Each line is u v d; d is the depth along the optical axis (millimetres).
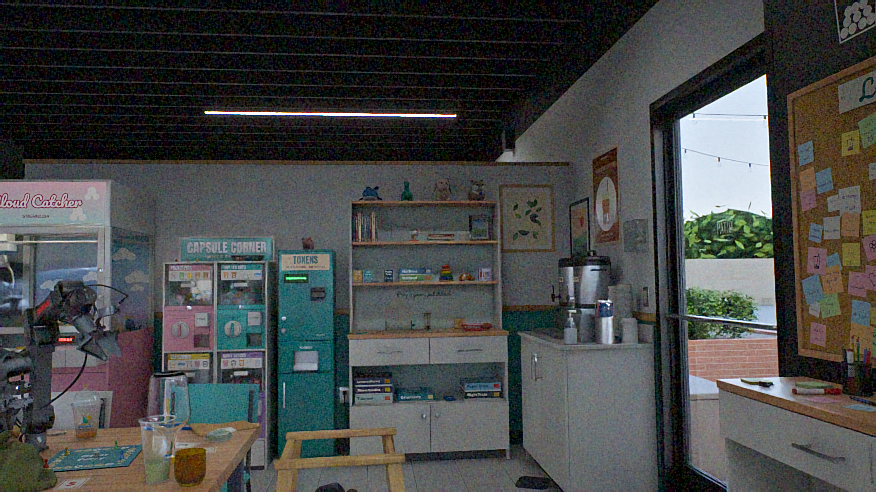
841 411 1689
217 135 8359
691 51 3088
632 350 3492
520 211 4961
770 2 2477
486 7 4589
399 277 4736
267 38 5228
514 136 6892
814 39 2233
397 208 4840
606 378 3469
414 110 7178
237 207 4737
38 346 1982
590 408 3450
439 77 6201
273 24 4830
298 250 4404
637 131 3721
